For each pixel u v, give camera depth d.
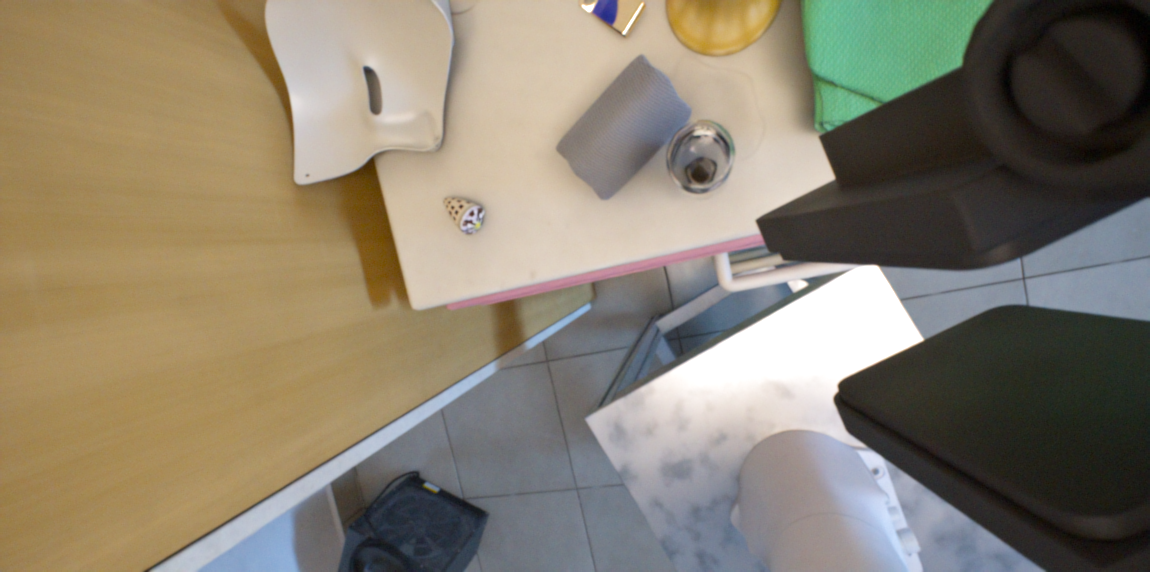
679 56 0.346
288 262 0.372
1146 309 1.011
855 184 0.055
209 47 0.343
